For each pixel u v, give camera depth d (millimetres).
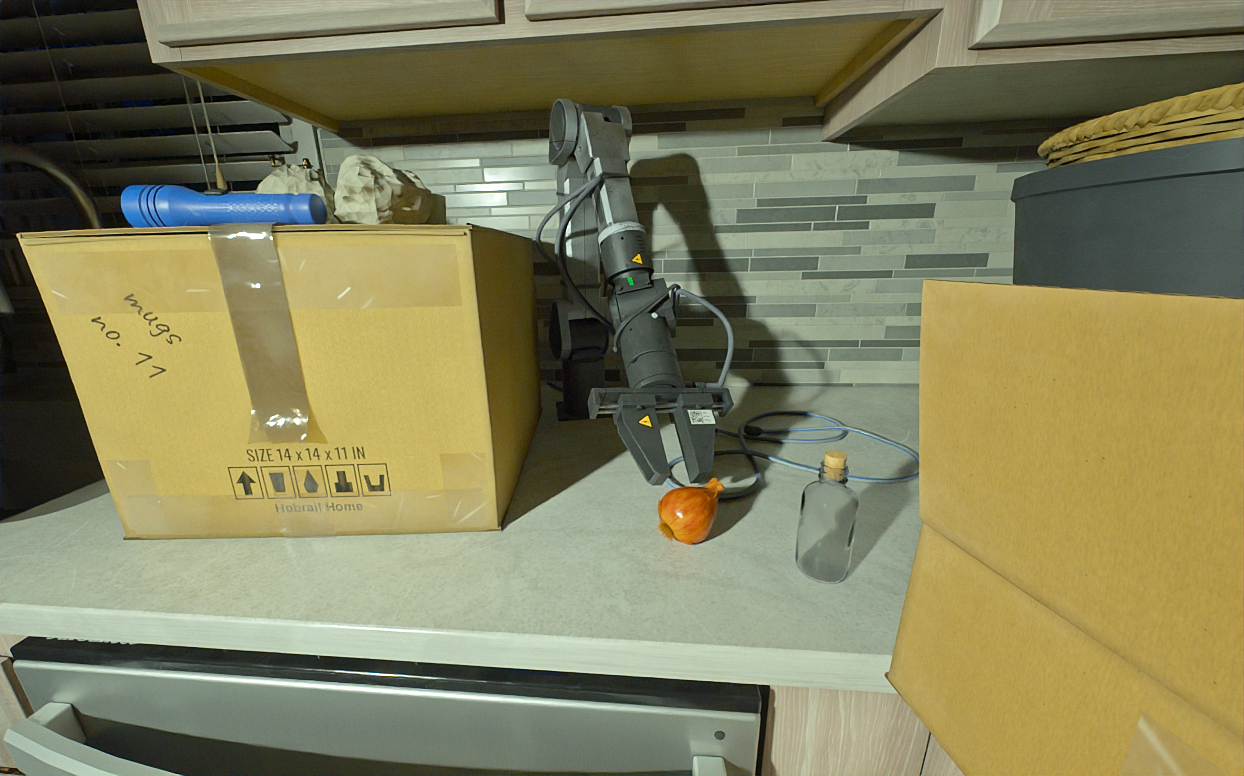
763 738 351
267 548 414
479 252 382
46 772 343
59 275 363
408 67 601
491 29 487
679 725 324
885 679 293
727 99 754
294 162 844
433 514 423
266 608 342
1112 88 588
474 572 376
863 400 784
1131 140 388
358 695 345
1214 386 119
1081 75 540
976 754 215
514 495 496
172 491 415
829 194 778
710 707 320
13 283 967
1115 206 378
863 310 825
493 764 352
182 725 374
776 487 501
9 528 455
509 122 794
